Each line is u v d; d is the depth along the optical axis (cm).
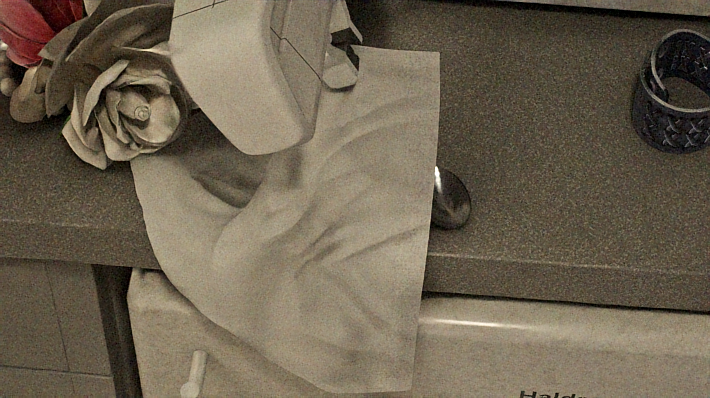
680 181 92.5
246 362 96.5
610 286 89.7
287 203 85.9
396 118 86.4
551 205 91.1
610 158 93.5
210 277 87.5
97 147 90.6
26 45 96.4
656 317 92.6
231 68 72.2
